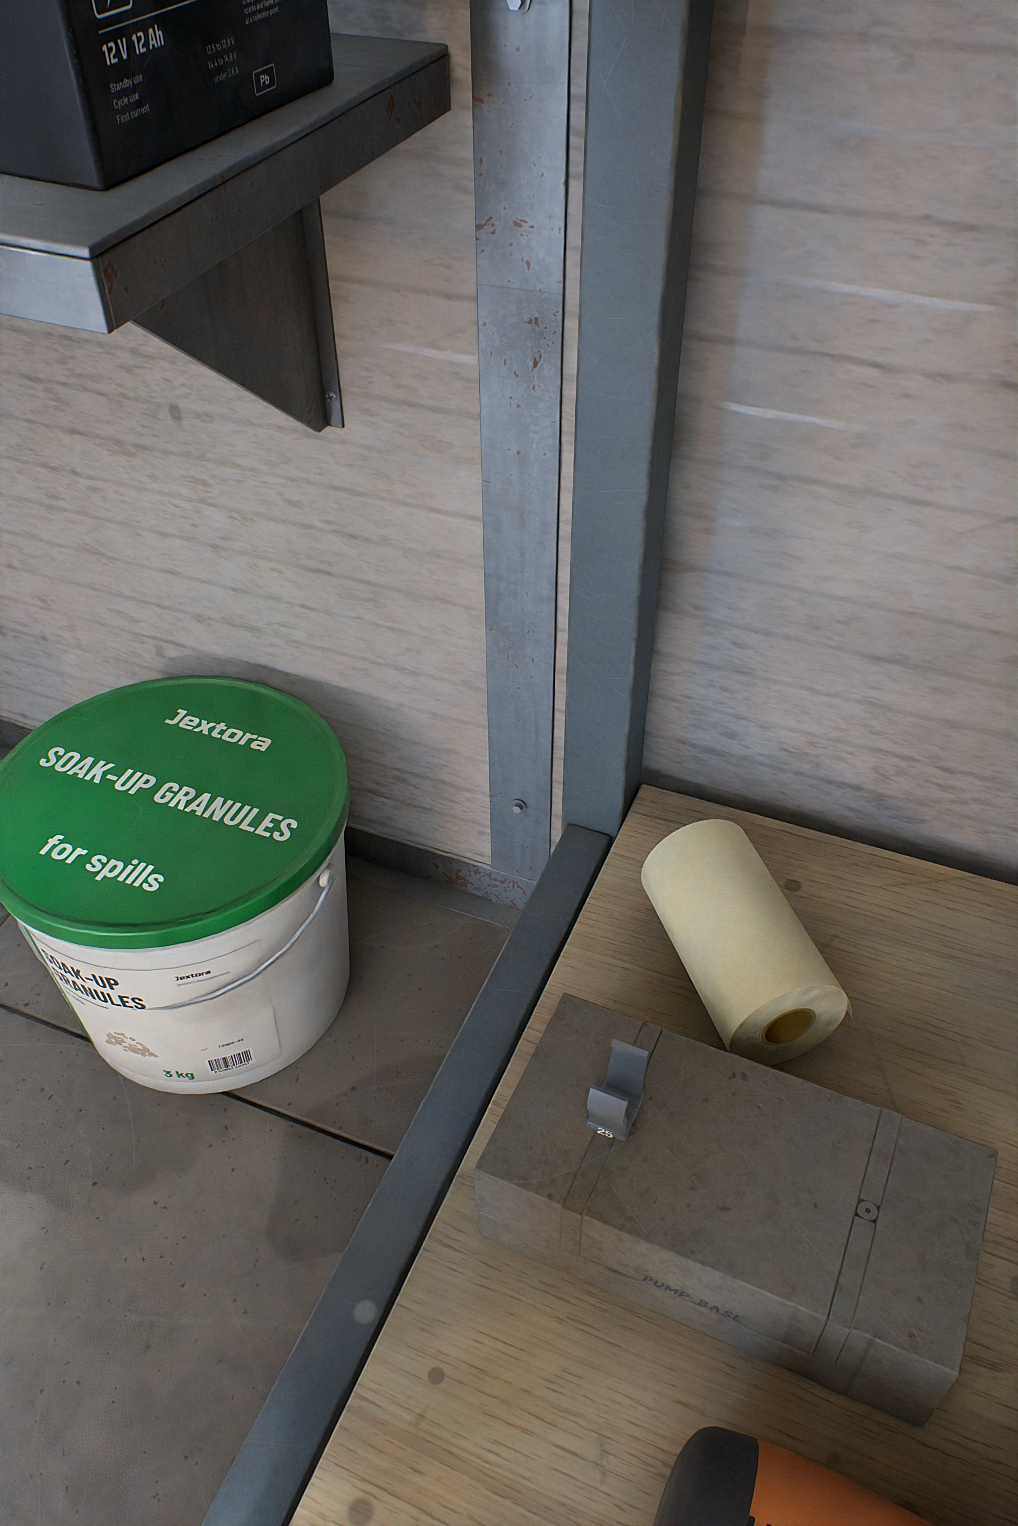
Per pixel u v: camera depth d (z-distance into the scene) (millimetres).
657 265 510
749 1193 497
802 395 595
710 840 637
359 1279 550
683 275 537
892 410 582
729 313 583
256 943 735
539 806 863
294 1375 520
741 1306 482
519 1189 499
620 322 533
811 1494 396
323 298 661
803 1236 484
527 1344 512
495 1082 629
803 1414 491
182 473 791
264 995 775
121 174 410
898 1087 600
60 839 740
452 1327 517
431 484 718
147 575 870
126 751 797
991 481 586
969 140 497
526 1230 521
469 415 677
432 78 545
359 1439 485
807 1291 468
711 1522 386
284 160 455
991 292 531
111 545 864
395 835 956
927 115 497
